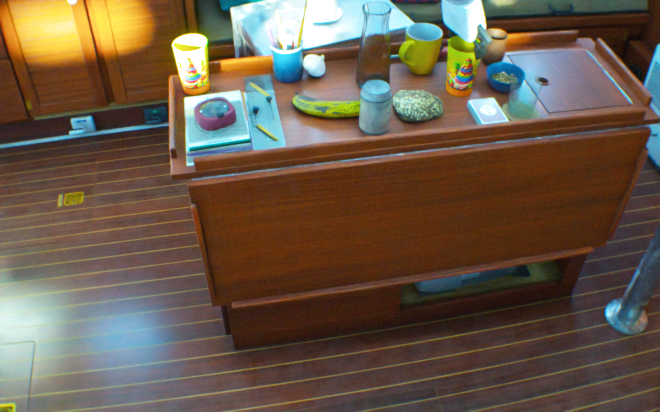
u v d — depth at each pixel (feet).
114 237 7.330
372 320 6.342
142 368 6.108
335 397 5.905
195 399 5.879
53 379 5.989
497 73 5.234
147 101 8.558
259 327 6.090
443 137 4.676
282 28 4.845
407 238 5.260
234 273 5.173
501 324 6.467
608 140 4.909
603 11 8.836
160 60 8.130
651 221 7.478
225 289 5.289
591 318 6.493
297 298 5.445
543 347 6.258
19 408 5.747
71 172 8.132
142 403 5.837
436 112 4.854
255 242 4.971
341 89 5.170
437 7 8.474
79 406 5.792
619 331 6.358
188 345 6.305
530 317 6.522
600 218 5.569
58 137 8.648
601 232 5.714
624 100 5.103
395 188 4.844
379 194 4.857
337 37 6.117
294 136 4.747
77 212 7.617
